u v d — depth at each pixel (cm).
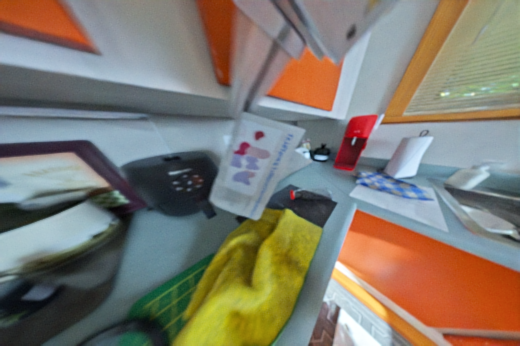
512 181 44.8
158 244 27.1
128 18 10.6
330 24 6.4
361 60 57.1
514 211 40.6
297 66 25.6
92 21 9.5
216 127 53.7
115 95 19.1
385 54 52.8
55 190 29.0
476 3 37.3
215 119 52.1
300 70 26.7
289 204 39.8
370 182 50.2
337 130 81.6
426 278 37.9
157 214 37.0
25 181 26.3
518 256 22.6
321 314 54.2
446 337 43.1
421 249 35.1
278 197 44.0
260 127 13.5
